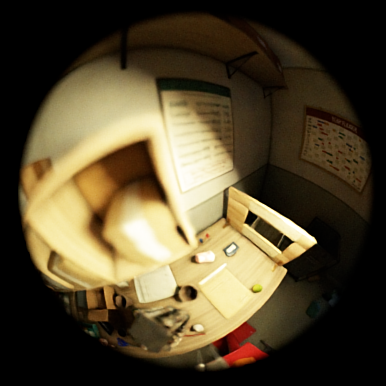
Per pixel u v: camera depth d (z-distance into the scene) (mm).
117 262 243
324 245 412
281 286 624
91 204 260
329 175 381
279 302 436
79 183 201
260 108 585
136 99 220
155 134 117
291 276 644
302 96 285
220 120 448
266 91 525
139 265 248
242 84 388
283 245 1141
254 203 500
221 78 316
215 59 224
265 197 1329
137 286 414
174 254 287
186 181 510
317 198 573
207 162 531
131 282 438
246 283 403
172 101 289
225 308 287
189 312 295
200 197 634
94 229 233
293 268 645
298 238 280
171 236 245
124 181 326
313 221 646
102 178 264
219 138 501
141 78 175
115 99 173
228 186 761
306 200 722
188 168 482
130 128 92
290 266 696
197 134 423
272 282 342
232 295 351
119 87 153
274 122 746
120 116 221
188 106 333
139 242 190
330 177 373
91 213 251
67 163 51
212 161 548
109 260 225
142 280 458
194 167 499
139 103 235
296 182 804
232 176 735
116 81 129
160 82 218
